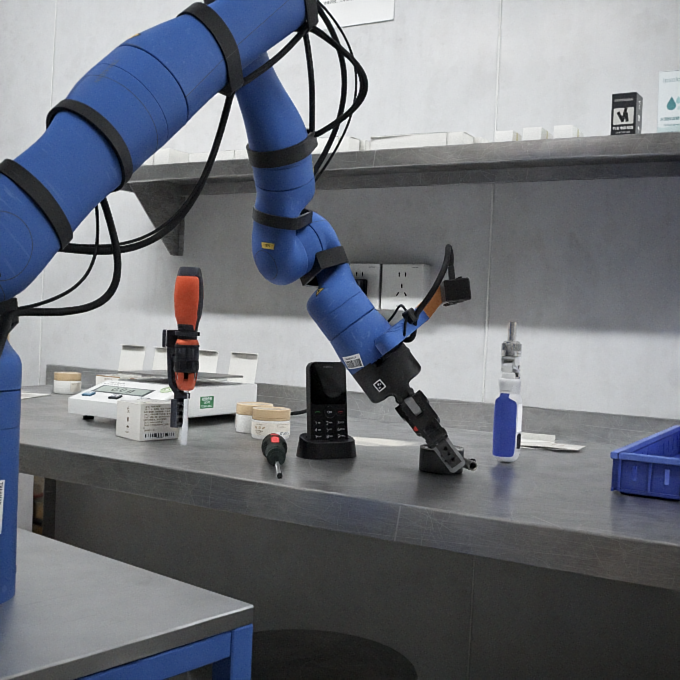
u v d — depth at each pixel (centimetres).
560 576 154.0
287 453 121.2
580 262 152.6
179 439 130.1
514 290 158.5
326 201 178.1
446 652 164.7
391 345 103.2
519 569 157.8
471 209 162.7
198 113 194.5
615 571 79.5
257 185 104.4
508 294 159.1
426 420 104.3
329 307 107.7
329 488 96.7
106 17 208.8
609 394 150.1
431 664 166.2
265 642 124.7
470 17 162.9
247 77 88.1
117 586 77.9
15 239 69.2
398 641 169.7
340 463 114.6
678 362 144.5
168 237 193.6
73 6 214.4
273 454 109.1
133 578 80.6
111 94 76.1
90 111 74.4
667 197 145.5
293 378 181.8
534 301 156.7
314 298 108.5
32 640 63.9
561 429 151.6
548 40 155.5
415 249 168.3
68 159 72.7
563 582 153.8
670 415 145.1
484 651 160.9
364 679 113.1
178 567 196.8
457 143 148.3
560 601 154.0
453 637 164.0
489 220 161.0
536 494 98.6
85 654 61.9
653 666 146.0
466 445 138.2
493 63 160.7
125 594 75.8
